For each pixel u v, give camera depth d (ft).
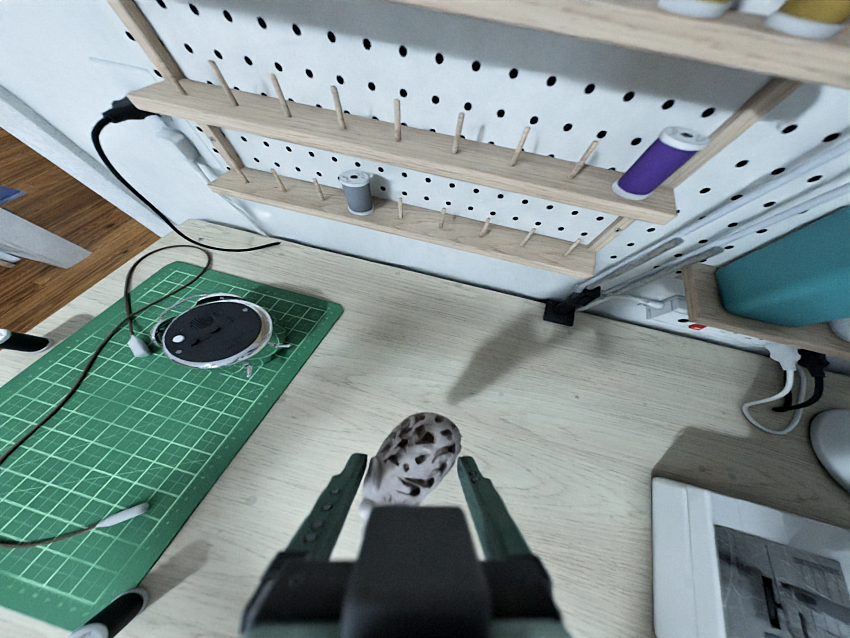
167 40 0.667
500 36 0.512
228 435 0.987
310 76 0.663
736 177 0.639
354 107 0.708
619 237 0.896
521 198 0.847
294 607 0.225
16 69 0.934
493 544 0.347
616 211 0.637
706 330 1.241
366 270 1.456
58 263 4.204
